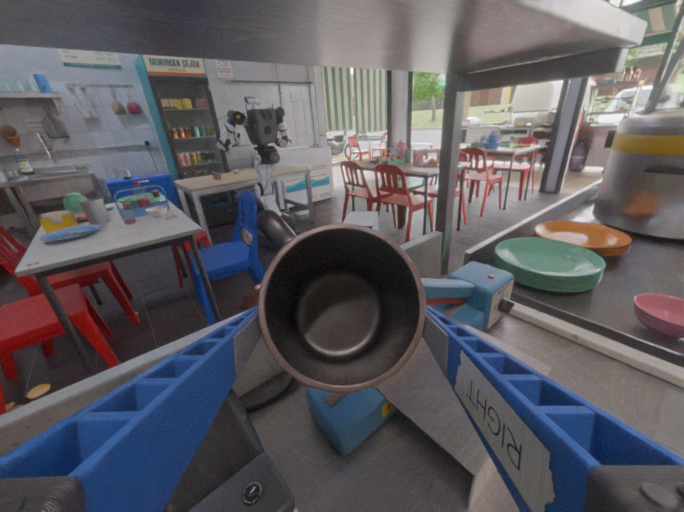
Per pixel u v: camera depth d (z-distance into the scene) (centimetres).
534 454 6.8
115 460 5.9
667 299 62.2
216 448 29.4
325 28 22.2
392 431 39.3
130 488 6.3
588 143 600.0
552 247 86.5
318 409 37.2
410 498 32.4
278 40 24.6
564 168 435.5
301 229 319.3
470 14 21.3
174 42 23.4
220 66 395.9
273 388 46.8
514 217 364.2
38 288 173.3
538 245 88.3
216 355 10.5
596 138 537.5
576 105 397.4
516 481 7.5
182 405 8.3
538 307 72.2
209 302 184.8
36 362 179.5
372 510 31.6
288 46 26.7
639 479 5.1
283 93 458.3
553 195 442.3
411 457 36.2
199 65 330.8
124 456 6.1
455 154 61.7
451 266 258.4
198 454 28.8
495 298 52.1
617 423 6.6
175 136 342.0
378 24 22.1
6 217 316.3
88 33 20.3
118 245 139.8
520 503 7.4
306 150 443.2
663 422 38.5
